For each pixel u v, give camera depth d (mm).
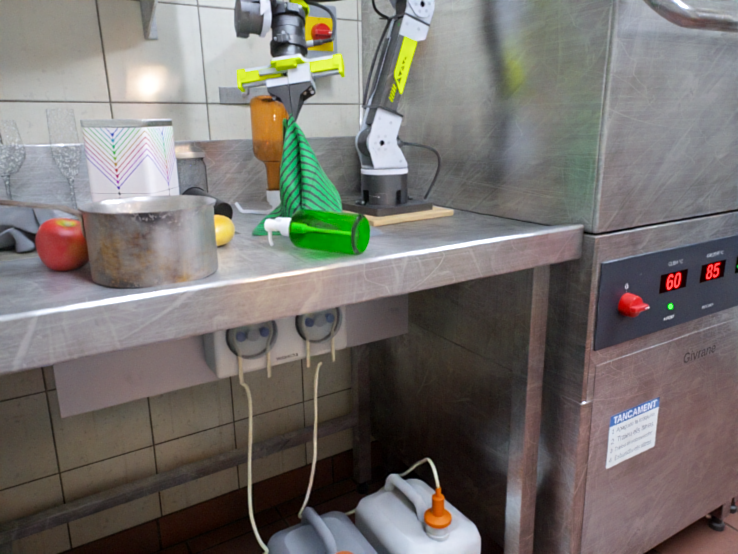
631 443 1121
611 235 956
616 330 1014
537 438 1065
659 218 1018
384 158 1100
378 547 1141
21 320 543
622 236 972
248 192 1377
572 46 923
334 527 1132
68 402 942
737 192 1134
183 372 1033
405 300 1267
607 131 896
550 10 950
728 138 1077
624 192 951
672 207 1031
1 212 852
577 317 990
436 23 1195
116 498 1301
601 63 884
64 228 733
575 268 978
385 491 1242
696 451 1269
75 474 1329
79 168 1180
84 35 1156
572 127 945
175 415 1424
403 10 1073
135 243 650
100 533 1389
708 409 1257
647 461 1168
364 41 1458
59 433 1291
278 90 972
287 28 972
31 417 1254
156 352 1000
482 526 1310
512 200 1083
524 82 1017
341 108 1485
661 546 1472
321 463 1693
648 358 1091
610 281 974
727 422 1317
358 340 1222
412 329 1438
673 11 817
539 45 978
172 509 1473
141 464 1406
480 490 1297
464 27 1126
